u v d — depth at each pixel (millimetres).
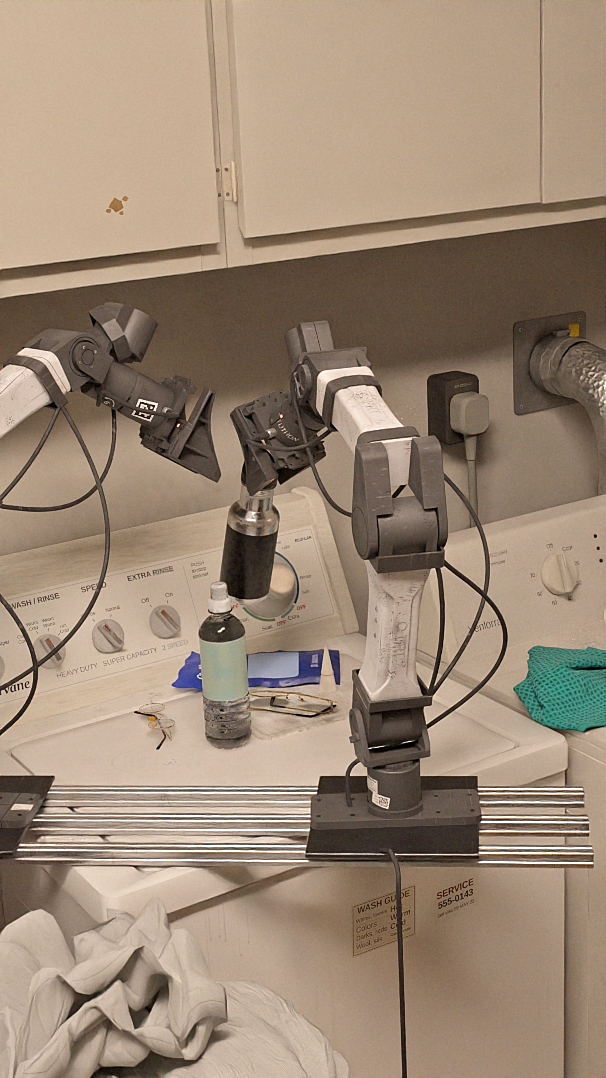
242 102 2021
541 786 1916
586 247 2828
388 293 2617
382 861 1785
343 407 1765
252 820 1868
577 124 2327
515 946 2144
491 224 2311
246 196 2056
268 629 2431
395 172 2173
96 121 1920
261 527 2072
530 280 2775
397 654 1758
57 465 2364
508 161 2274
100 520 2425
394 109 2148
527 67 2253
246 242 2096
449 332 2705
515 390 2812
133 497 2447
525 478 2878
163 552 2373
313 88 2073
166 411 1964
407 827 1820
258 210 2071
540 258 2776
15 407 1842
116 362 1951
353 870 1952
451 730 2130
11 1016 1534
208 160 2014
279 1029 1639
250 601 2127
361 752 1812
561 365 2748
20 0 1835
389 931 2009
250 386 2515
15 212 1892
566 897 2202
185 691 2305
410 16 2127
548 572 2430
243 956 1889
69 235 1936
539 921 2158
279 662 2316
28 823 1876
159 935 1637
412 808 1825
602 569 2504
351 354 1852
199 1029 1560
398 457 1691
